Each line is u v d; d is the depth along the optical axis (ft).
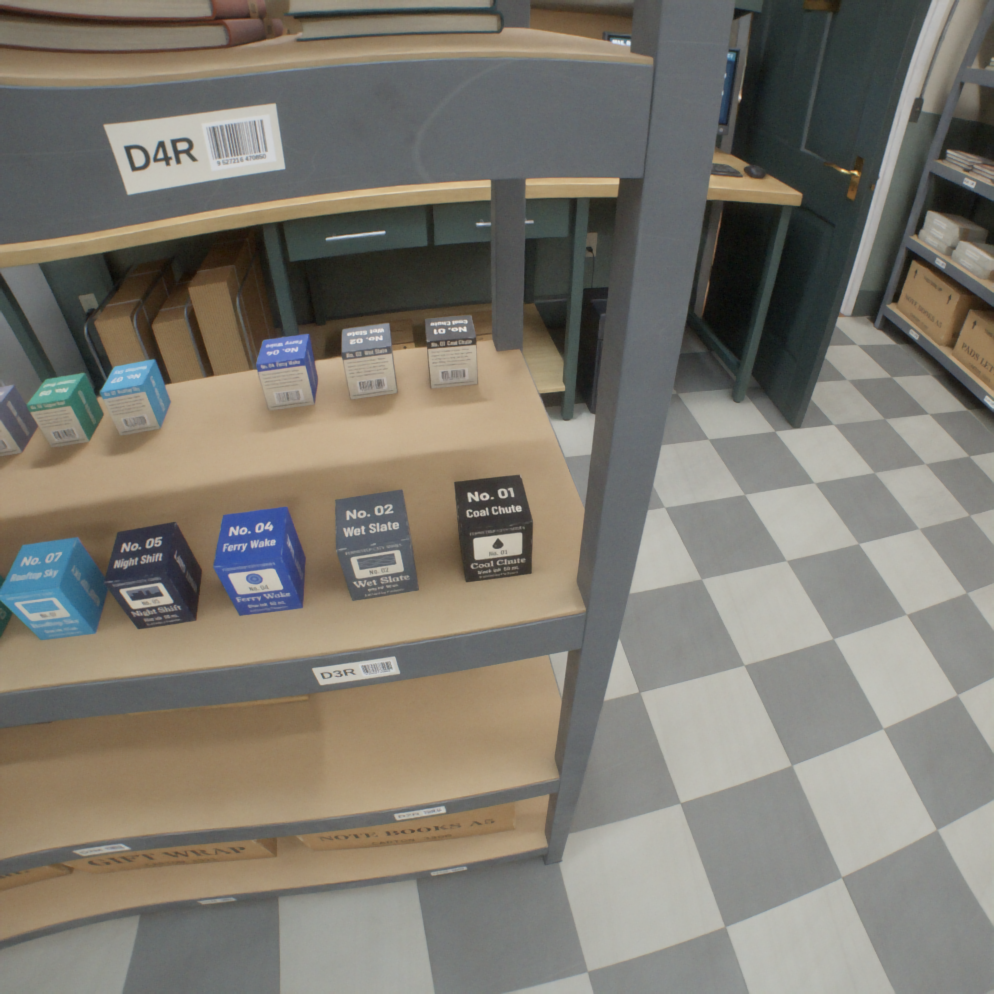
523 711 2.796
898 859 3.762
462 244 8.008
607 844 3.950
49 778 2.284
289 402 2.243
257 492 1.919
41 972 3.040
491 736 2.694
